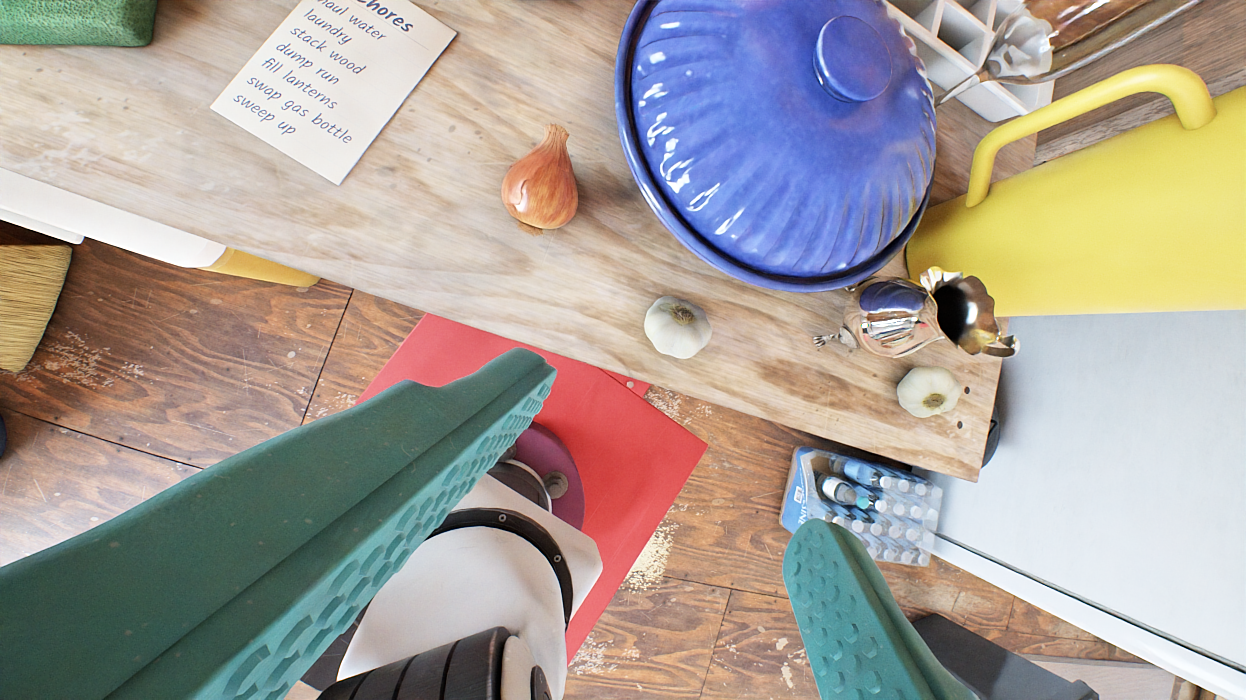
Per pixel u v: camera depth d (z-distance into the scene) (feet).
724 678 3.739
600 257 0.990
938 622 4.227
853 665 0.197
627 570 1.441
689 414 3.794
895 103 0.773
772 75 0.708
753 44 0.707
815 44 0.702
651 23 0.768
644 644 3.571
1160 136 0.684
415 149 0.898
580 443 1.425
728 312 1.067
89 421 2.646
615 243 1.002
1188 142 0.635
